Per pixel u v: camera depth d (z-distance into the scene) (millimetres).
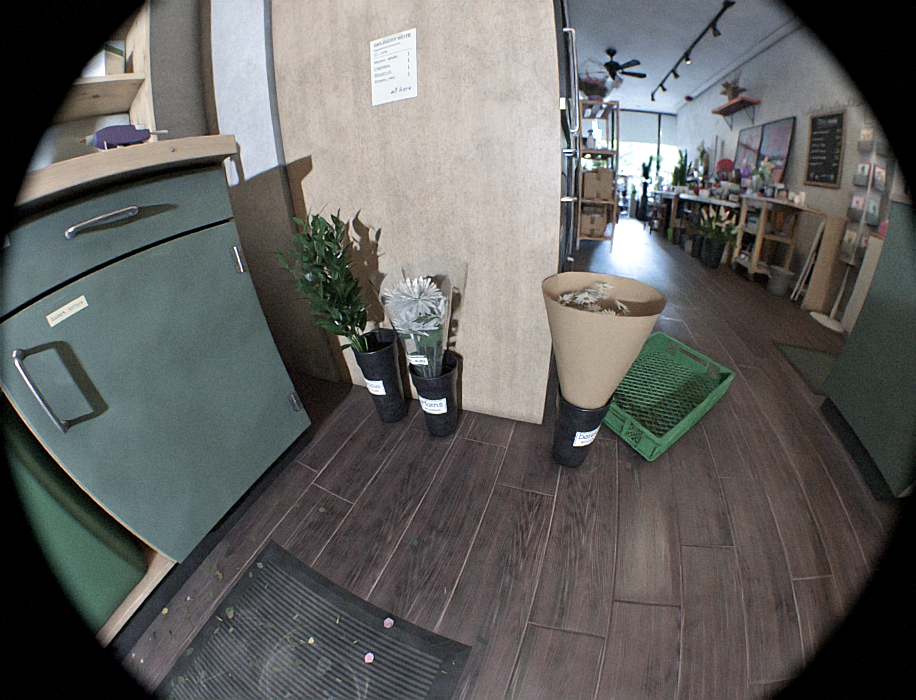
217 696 213
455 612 451
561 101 468
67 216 185
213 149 370
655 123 5408
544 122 486
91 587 190
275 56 538
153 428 376
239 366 572
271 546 553
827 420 649
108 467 279
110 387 296
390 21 435
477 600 472
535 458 792
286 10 444
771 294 1810
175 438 421
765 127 1931
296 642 364
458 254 712
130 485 316
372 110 576
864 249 884
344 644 378
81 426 240
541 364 790
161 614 319
